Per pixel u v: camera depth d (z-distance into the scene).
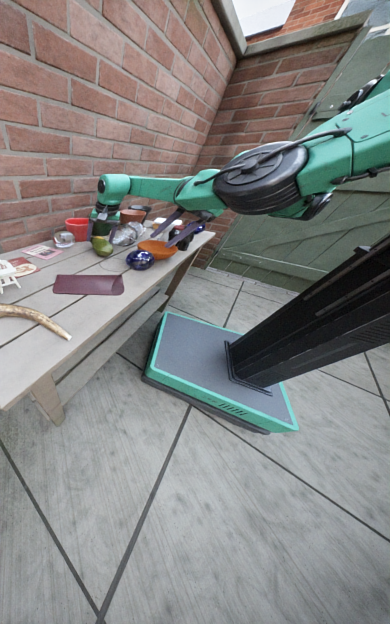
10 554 0.458
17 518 0.505
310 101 0.954
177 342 0.792
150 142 0.867
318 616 0.400
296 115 1.004
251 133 1.142
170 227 0.624
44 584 0.425
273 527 0.499
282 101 1.007
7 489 0.550
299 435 0.674
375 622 0.395
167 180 0.349
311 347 0.448
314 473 0.589
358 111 0.178
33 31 0.388
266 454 0.628
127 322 0.921
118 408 0.741
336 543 0.479
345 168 0.188
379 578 0.438
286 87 0.979
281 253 1.350
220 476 0.581
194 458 0.616
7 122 0.440
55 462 0.603
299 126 1.016
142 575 0.437
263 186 0.213
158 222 0.847
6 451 0.624
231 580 0.434
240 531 0.493
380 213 0.983
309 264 1.283
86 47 0.474
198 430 0.683
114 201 0.471
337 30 0.809
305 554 0.464
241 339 0.706
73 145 0.592
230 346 0.759
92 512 0.516
